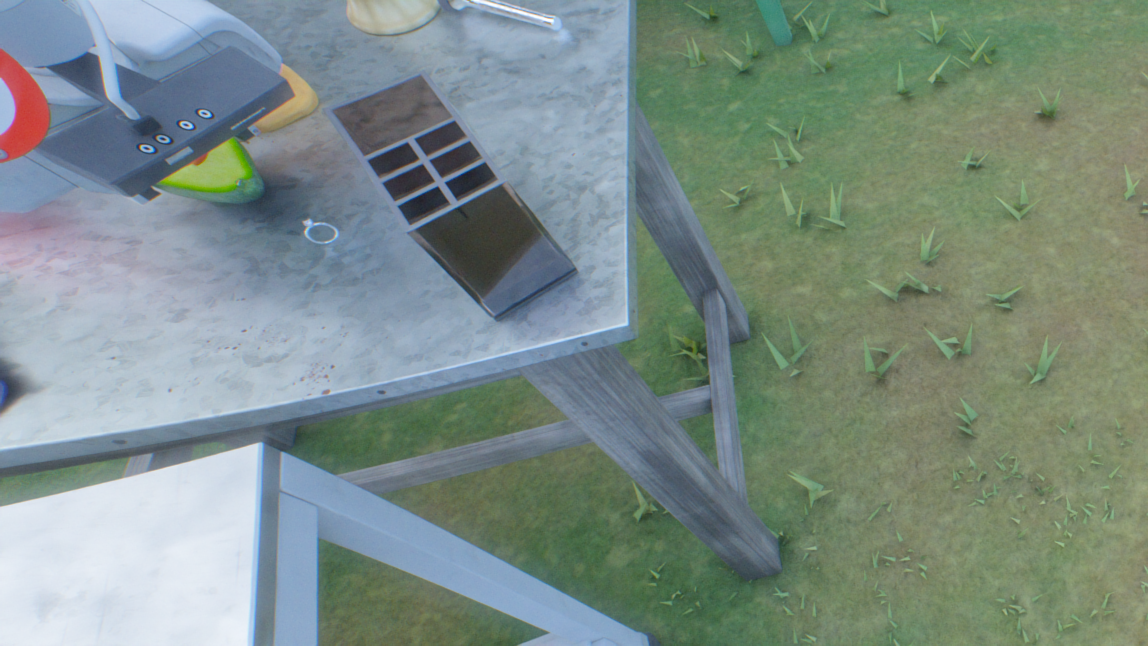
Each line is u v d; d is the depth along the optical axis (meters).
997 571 1.256
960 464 1.336
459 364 0.564
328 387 0.549
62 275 0.582
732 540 1.081
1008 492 1.318
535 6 0.763
